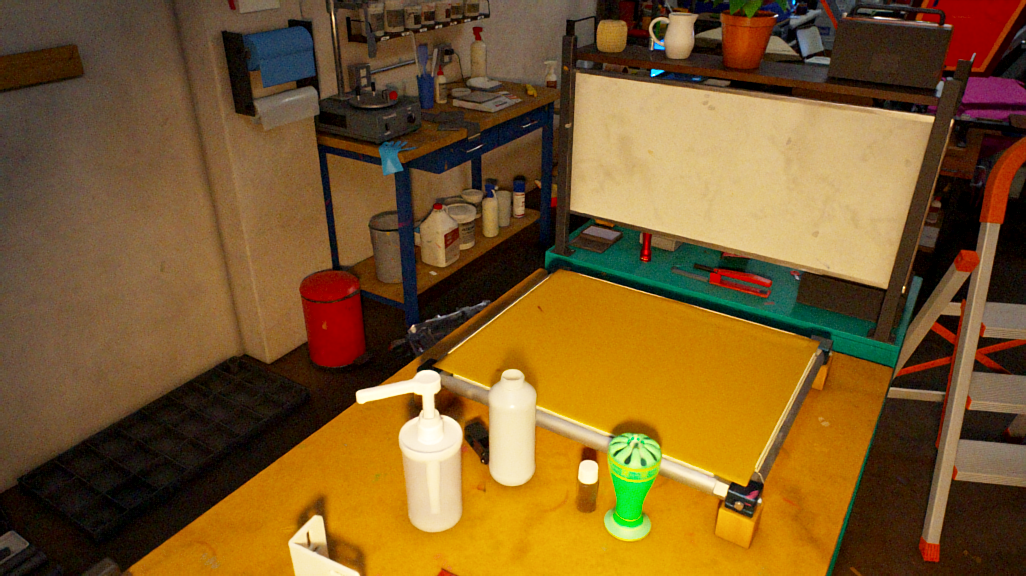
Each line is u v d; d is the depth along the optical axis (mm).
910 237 1601
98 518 2366
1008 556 2316
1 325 2389
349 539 1245
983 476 2249
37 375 2532
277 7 2769
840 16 3726
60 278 2512
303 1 3066
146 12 2521
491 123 3400
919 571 2264
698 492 1348
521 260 4153
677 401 1430
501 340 1618
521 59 4581
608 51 1881
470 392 1462
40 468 2581
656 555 1219
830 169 1660
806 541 1247
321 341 3115
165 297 2881
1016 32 3463
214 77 2634
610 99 1879
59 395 2618
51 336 2538
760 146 1724
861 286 1789
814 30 6732
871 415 1549
